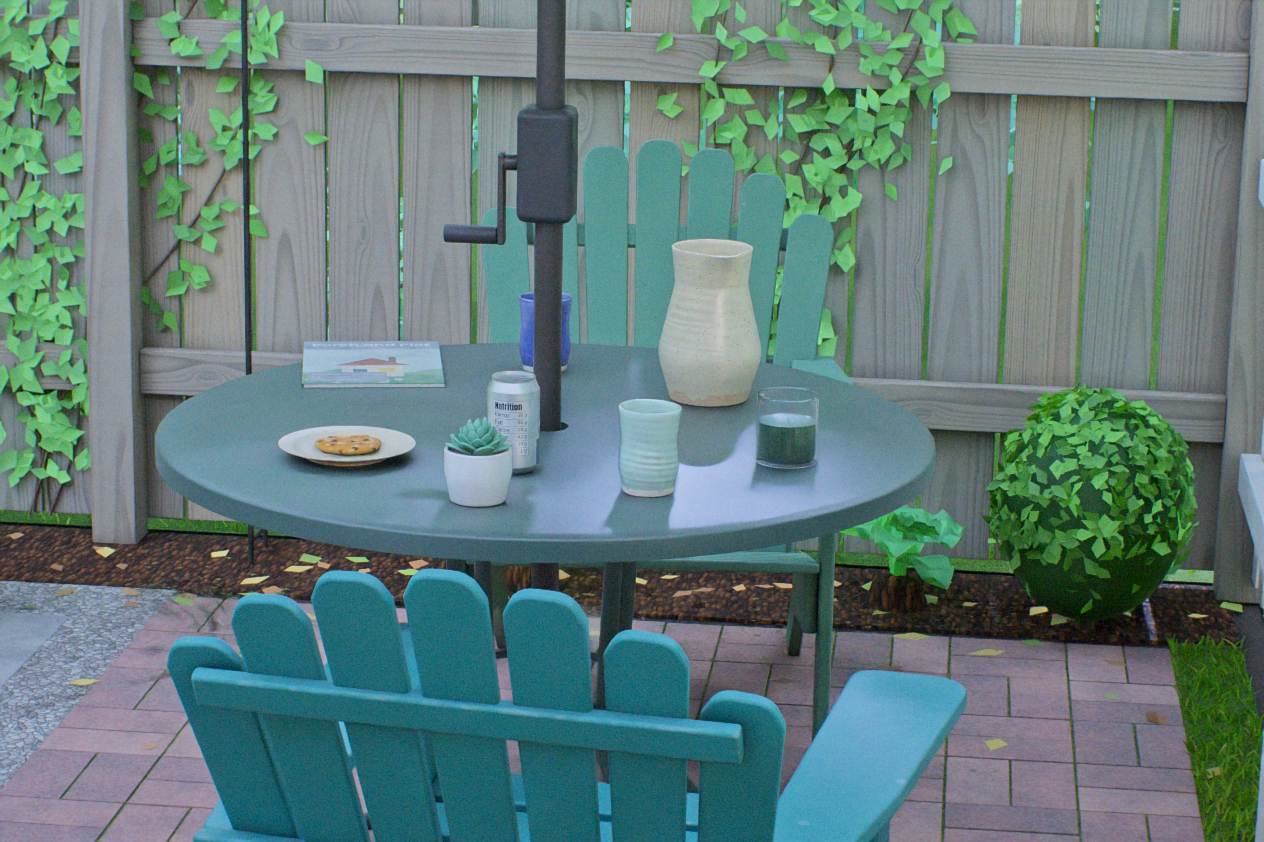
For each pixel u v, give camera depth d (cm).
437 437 395.3
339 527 357.5
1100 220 565.7
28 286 591.9
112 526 593.7
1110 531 530.7
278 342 589.8
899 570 562.4
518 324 516.1
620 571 394.4
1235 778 473.6
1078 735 497.3
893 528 557.9
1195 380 570.9
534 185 390.8
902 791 318.4
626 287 518.6
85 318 592.6
